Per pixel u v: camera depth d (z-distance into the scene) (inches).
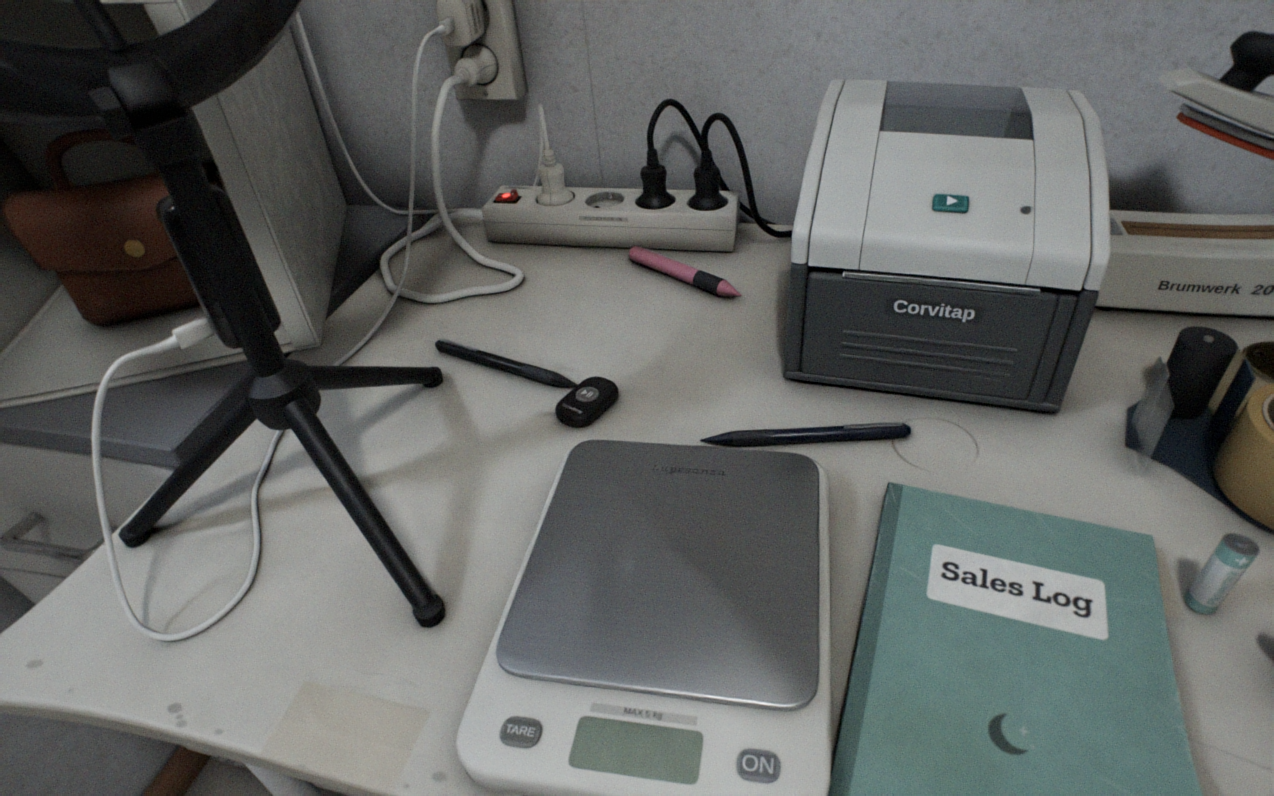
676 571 15.45
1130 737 12.66
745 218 30.81
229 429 17.04
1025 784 12.21
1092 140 18.51
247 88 22.22
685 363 22.90
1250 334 22.10
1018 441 19.25
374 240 31.12
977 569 15.69
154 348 15.14
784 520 16.32
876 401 20.87
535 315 25.67
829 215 18.73
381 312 26.51
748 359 22.83
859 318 19.67
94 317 26.20
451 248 30.05
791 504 16.67
